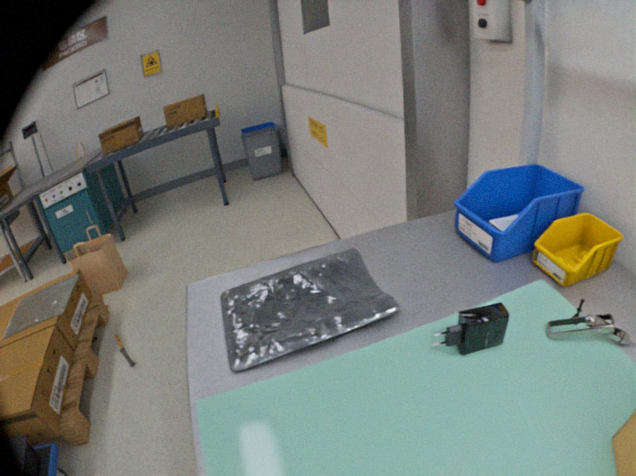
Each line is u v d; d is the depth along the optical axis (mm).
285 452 364
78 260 1762
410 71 835
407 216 1163
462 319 439
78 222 2259
